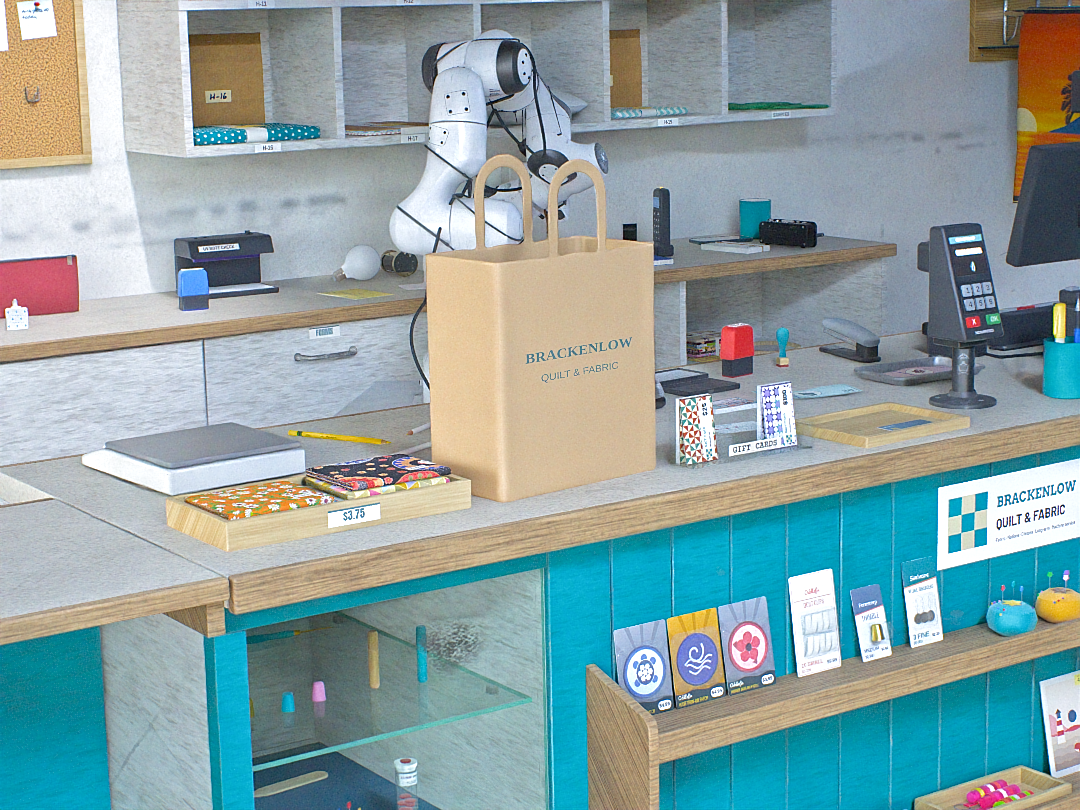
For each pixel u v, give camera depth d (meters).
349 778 2.990
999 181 6.015
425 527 2.479
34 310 4.246
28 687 2.544
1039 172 3.520
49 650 2.553
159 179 4.530
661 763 2.740
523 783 2.695
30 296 4.235
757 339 5.534
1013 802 2.988
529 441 2.605
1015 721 3.129
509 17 4.970
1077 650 3.190
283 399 4.256
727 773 2.809
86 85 4.387
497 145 5.016
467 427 2.622
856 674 2.838
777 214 5.552
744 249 5.018
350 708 3.056
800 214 5.598
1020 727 3.138
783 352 3.484
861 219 5.727
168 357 4.076
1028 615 2.973
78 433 3.991
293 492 2.505
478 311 2.574
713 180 5.411
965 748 3.075
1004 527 3.053
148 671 2.497
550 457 2.631
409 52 4.808
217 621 2.298
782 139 5.525
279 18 4.567
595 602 2.639
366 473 2.545
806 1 5.233
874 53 5.669
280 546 2.407
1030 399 3.169
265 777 3.001
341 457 2.870
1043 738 3.172
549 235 2.583
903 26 5.716
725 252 5.047
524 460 2.604
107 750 2.617
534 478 2.618
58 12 4.337
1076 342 3.176
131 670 2.540
